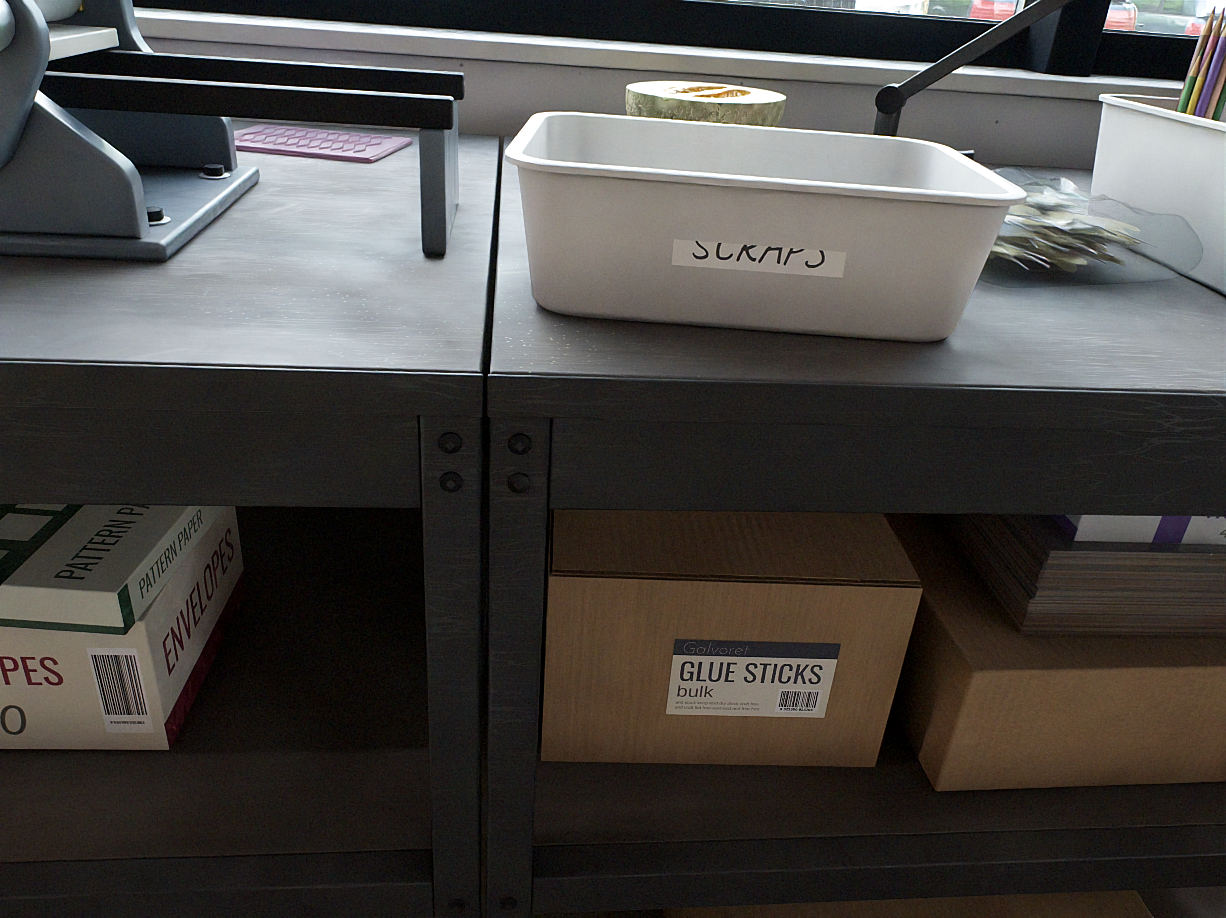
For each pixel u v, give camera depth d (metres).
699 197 0.473
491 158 0.916
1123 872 0.678
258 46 1.005
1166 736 0.709
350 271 0.563
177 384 0.427
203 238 0.603
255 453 0.456
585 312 0.511
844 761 0.727
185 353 0.435
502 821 0.588
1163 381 0.493
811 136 0.625
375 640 0.824
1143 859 0.673
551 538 0.682
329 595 0.876
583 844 0.649
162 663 0.675
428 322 0.495
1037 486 0.510
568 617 0.651
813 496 0.499
